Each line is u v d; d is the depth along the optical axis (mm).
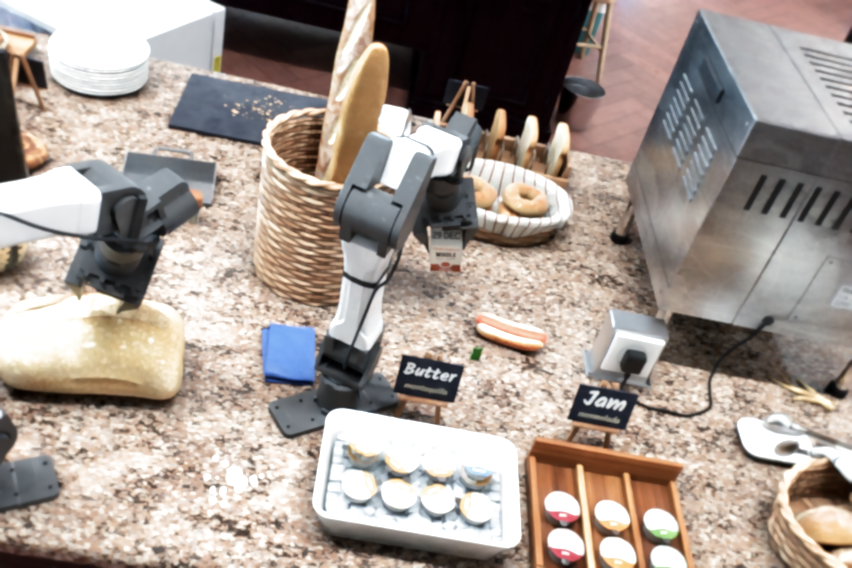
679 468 1367
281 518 1210
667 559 1259
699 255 1463
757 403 1613
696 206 1459
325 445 1239
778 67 1483
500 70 3894
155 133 1844
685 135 1559
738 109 1370
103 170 1011
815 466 1406
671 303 1529
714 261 1469
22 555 1207
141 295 1176
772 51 1535
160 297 1482
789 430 1549
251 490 1234
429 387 1352
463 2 3710
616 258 1868
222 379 1375
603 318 1703
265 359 1415
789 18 6364
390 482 1224
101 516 1153
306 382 1402
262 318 1497
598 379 1567
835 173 1356
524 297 1698
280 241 1479
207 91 1998
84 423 1257
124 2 2402
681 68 1655
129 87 1910
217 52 2575
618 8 5743
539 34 3784
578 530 1290
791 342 1778
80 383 1252
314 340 1468
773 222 1416
